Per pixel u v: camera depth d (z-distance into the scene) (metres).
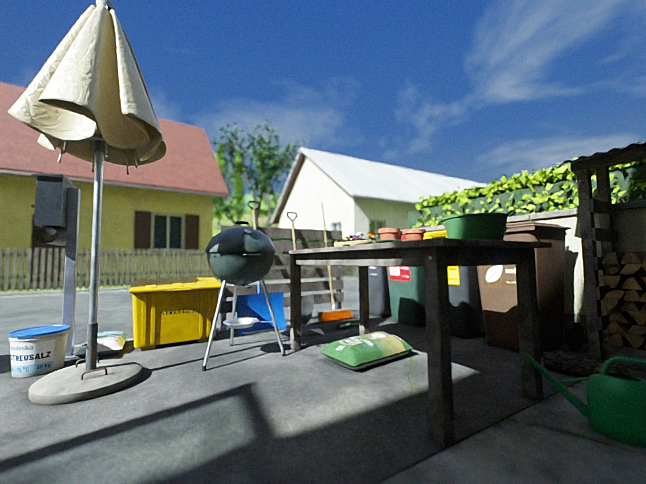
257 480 0.890
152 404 1.374
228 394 1.467
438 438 1.058
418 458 0.981
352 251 1.586
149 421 1.228
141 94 1.648
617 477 0.885
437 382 1.067
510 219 2.727
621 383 1.068
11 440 1.108
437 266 1.082
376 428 1.157
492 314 2.201
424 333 2.615
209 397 1.438
